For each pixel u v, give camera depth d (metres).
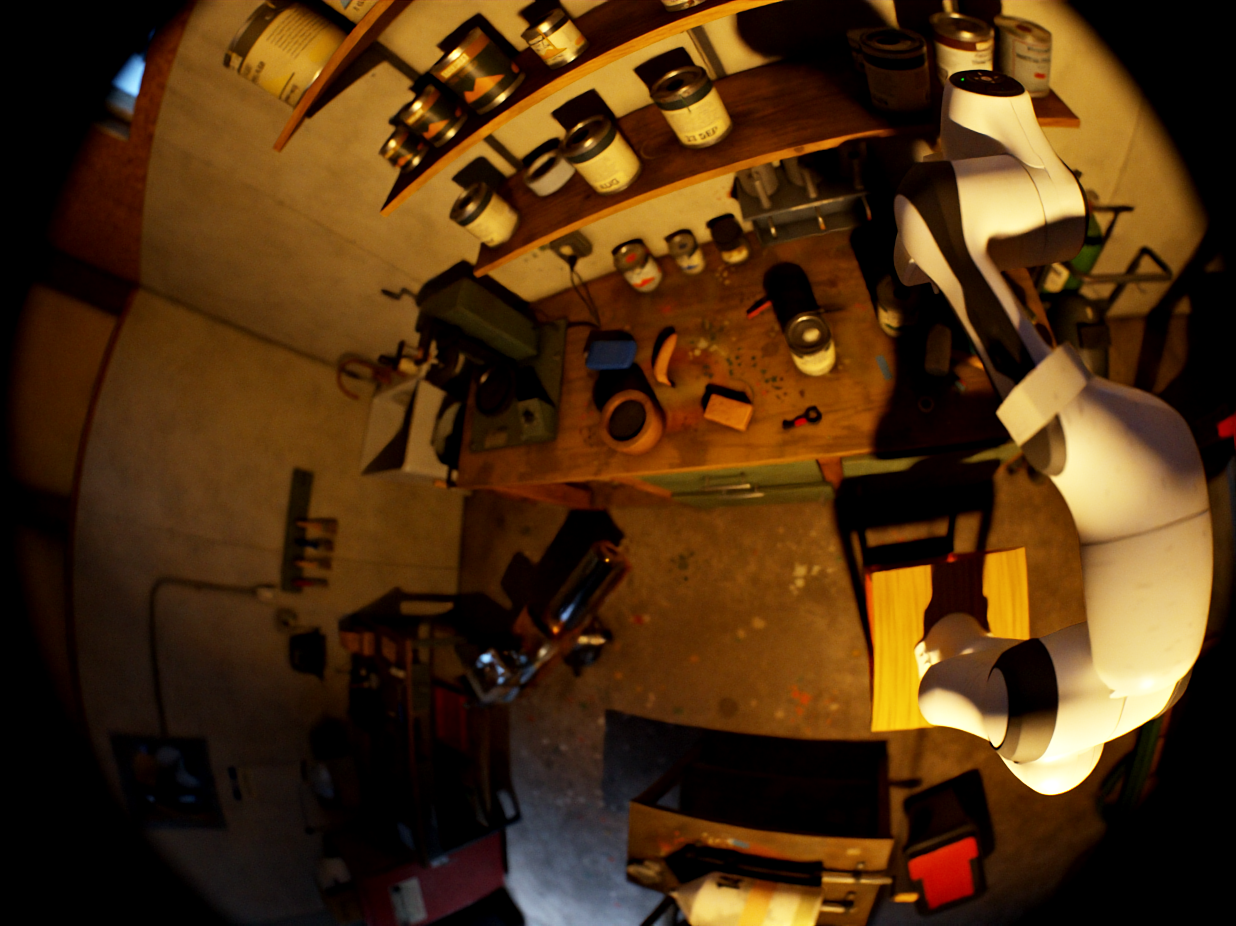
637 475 1.175
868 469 1.034
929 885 0.622
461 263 1.325
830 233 1.004
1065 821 0.608
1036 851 0.624
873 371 0.878
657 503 1.941
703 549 1.917
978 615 0.660
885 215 0.924
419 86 0.643
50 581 0.553
